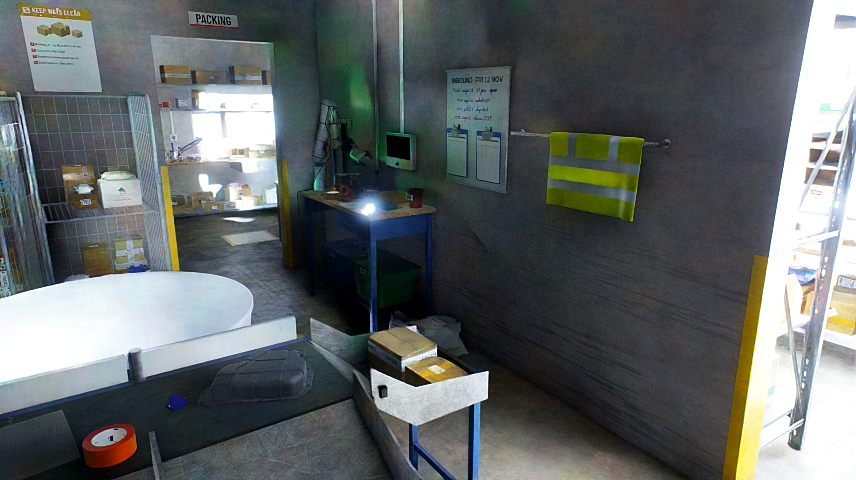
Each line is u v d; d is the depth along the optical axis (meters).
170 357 1.861
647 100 2.477
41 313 2.474
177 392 1.752
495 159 3.324
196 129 7.668
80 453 1.466
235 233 6.985
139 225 4.753
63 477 1.378
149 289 2.767
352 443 1.609
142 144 4.261
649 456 2.720
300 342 2.096
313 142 5.461
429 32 3.759
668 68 2.377
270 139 8.265
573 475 2.579
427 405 1.893
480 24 3.323
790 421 2.801
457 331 3.729
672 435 2.613
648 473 2.600
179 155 6.998
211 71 7.396
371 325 3.913
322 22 5.112
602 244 2.790
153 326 2.331
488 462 2.663
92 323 2.365
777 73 2.040
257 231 7.084
